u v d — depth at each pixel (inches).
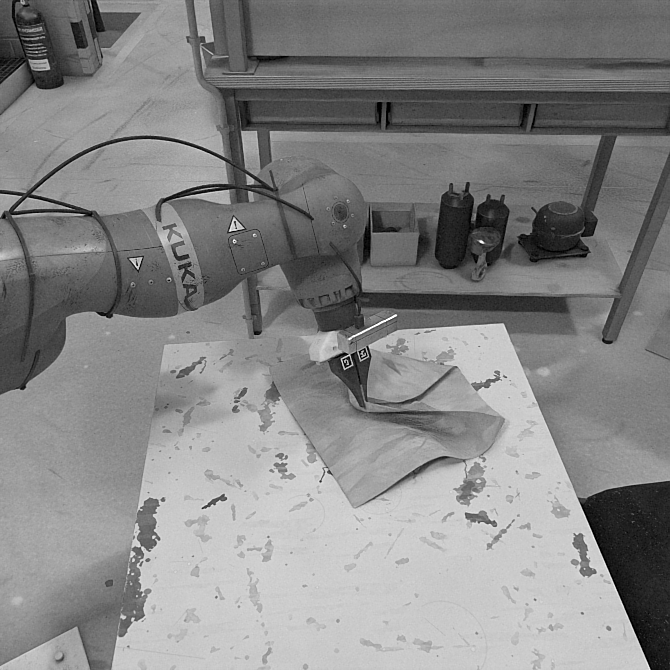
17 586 60.83
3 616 58.72
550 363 82.22
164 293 28.92
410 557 32.35
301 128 68.11
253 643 29.30
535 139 129.32
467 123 67.88
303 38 61.11
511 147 126.88
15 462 71.49
